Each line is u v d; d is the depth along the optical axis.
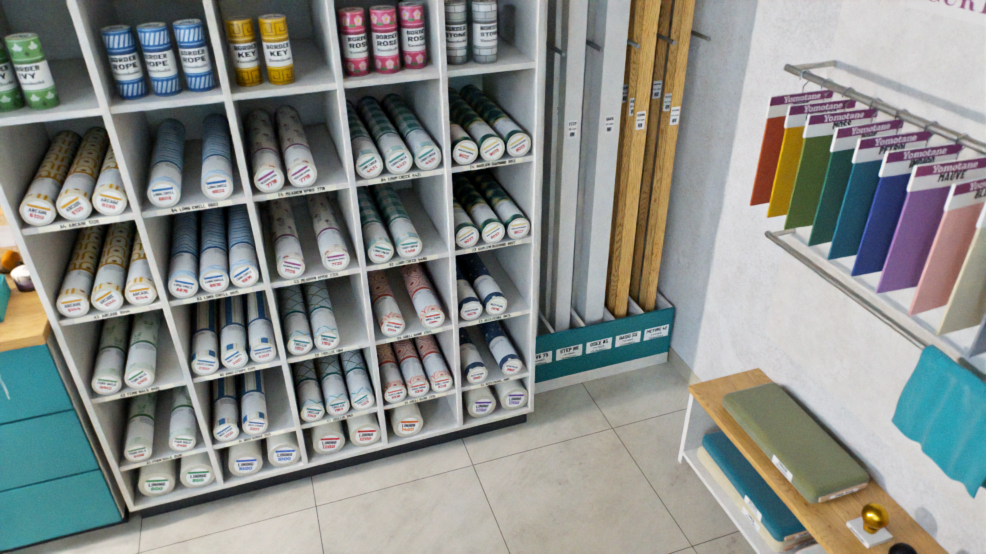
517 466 2.745
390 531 2.496
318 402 2.515
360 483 2.680
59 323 2.046
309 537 2.477
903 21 1.779
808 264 2.115
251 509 2.581
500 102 2.502
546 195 2.845
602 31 2.458
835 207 1.843
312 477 2.707
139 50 2.240
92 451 2.267
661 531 2.486
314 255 2.347
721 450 2.555
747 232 2.561
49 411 2.141
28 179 2.014
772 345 2.541
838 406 2.274
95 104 1.823
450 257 2.358
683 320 3.103
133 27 2.202
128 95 1.843
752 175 2.477
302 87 1.937
